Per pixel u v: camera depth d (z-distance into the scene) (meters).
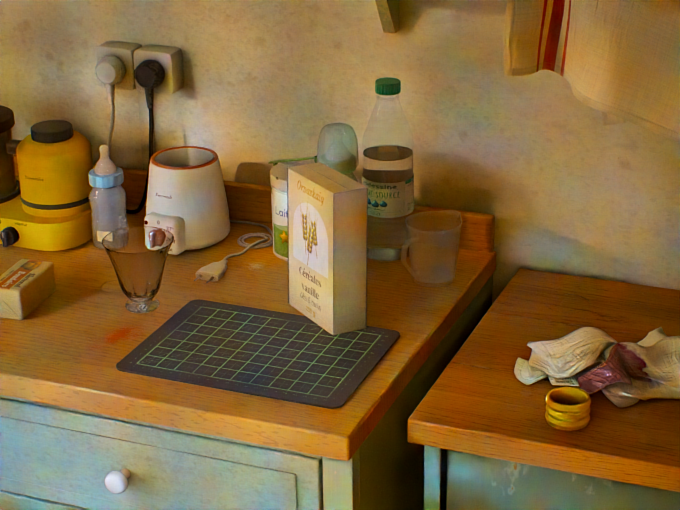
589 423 1.802
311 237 1.977
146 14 2.331
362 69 2.231
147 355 1.930
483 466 1.830
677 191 2.120
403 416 1.933
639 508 1.771
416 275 2.157
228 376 1.874
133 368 1.898
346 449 1.746
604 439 1.768
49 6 2.390
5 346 1.967
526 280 2.185
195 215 2.216
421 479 2.044
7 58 2.455
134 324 2.022
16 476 1.973
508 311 2.090
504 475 1.823
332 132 2.286
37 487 1.972
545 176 2.185
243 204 2.352
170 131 2.391
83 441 1.909
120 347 1.960
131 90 2.390
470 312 2.162
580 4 1.738
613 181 2.150
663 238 2.153
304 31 2.243
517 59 1.783
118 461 1.900
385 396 1.842
